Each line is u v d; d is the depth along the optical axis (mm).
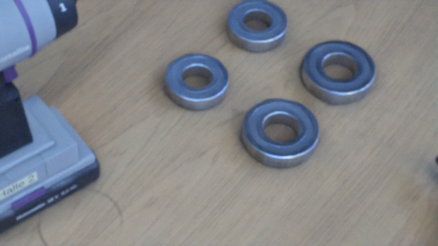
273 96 966
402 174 914
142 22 1021
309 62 974
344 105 963
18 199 834
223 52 1000
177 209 878
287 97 966
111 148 917
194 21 1025
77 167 858
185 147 922
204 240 859
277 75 983
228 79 956
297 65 993
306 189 898
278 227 871
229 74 981
